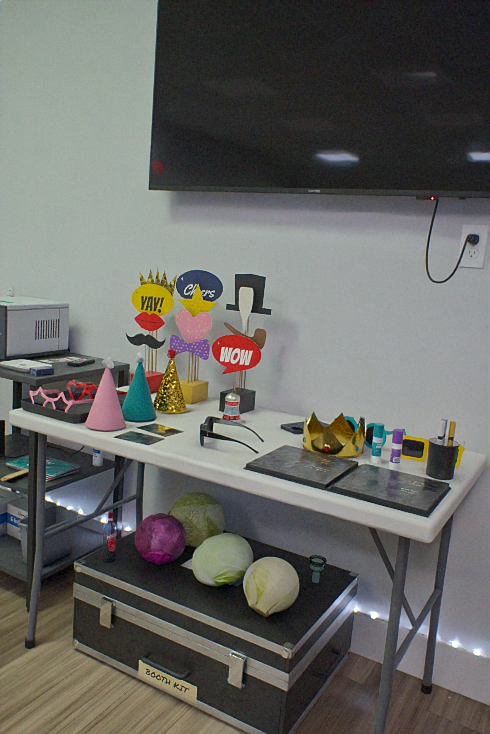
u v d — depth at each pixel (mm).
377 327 1915
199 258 2204
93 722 1679
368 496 1351
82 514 2614
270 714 1624
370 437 1738
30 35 2476
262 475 1461
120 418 1732
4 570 2216
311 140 1862
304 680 1691
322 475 1453
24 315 2265
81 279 2487
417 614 1955
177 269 2255
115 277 2400
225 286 2164
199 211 2182
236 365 1999
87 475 2306
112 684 1829
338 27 1785
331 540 2073
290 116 1887
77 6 2345
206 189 2060
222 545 1796
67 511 2363
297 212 2002
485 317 1759
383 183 1772
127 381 2392
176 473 2361
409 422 1899
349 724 1743
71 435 1726
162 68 2090
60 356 2423
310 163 1872
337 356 1990
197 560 1802
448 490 1448
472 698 1884
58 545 2276
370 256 1901
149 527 1895
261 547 2110
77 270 2492
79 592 1923
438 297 1816
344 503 1346
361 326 1940
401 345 1885
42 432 1783
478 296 1762
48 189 2520
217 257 2167
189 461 1538
